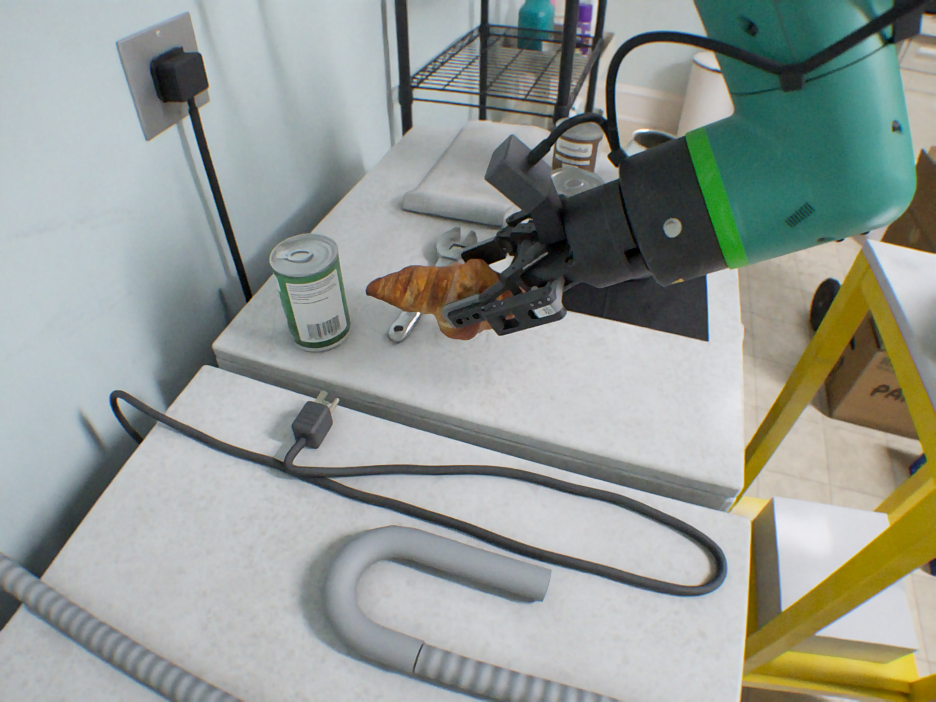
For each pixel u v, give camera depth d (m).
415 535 0.408
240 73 0.678
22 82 0.402
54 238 0.483
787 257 2.123
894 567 0.509
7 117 0.400
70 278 0.515
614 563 0.415
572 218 0.393
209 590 0.395
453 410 0.518
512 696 0.332
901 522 0.501
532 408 0.518
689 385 0.534
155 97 0.550
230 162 0.717
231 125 0.695
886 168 0.276
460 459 0.484
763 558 0.996
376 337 0.584
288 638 0.373
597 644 0.371
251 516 0.441
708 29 0.295
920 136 2.030
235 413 0.516
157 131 0.569
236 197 0.751
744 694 1.034
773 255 0.344
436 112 1.406
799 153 0.291
